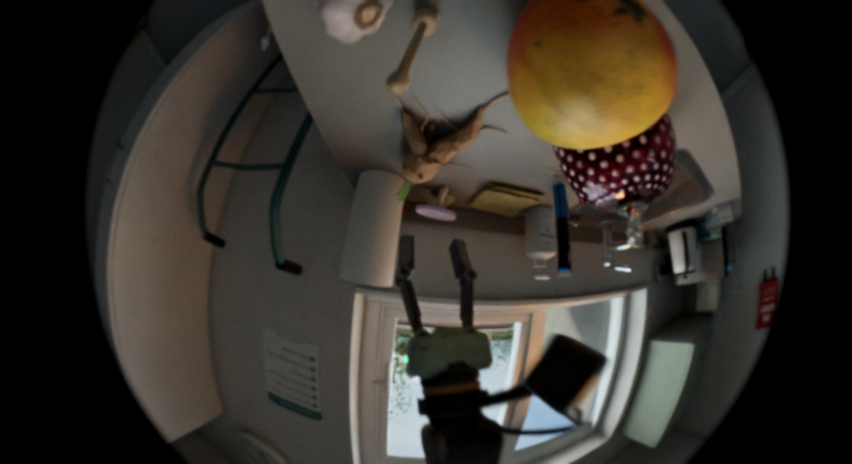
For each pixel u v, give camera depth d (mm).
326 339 431
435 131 268
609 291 570
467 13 112
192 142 281
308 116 391
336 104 225
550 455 391
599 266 594
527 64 86
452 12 113
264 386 327
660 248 663
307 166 567
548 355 52
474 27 125
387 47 150
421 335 115
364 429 430
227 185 487
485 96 202
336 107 231
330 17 79
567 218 340
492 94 198
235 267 433
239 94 428
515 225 577
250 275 439
